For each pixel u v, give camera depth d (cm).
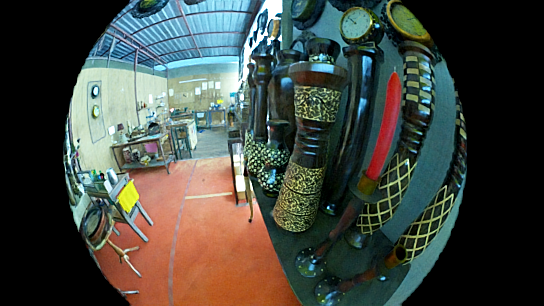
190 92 439.8
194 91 445.2
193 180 190.9
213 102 492.0
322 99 18.5
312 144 23.1
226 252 94.0
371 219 22.4
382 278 12.3
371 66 19.7
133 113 206.0
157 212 117.7
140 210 85.2
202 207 142.5
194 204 144.8
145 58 239.8
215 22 198.0
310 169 24.6
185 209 134.2
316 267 22.0
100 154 96.5
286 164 72.3
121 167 157.8
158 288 38.0
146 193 141.6
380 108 31.3
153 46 198.5
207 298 48.7
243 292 60.1
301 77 18.3
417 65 7.3
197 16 152.5
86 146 56.2
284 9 60.7
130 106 188.7
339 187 35.9
